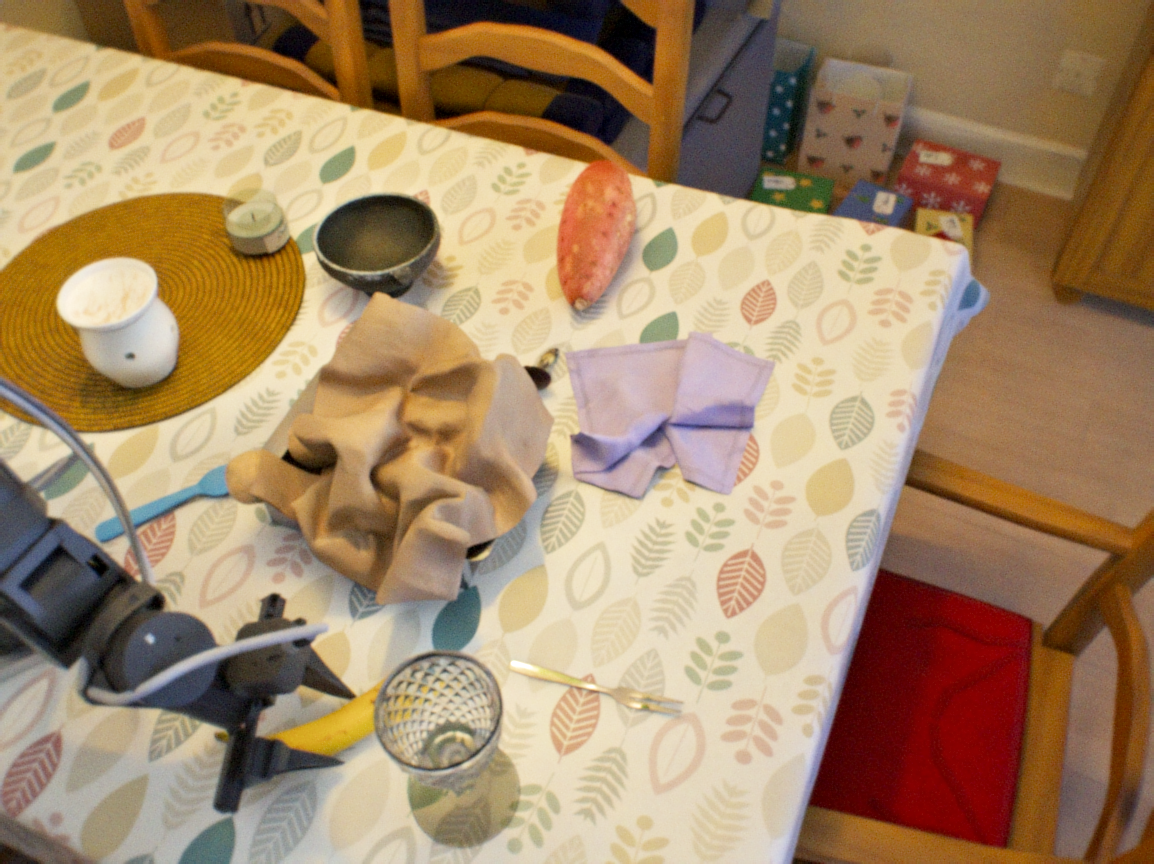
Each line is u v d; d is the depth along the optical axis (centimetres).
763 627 89.3
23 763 83.2
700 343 108.3
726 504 97.3
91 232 122.9
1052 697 119.9
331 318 113.6
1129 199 192.4
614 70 126.2
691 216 122.1
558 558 94.2
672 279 116.0
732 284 115.3
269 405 106.2
